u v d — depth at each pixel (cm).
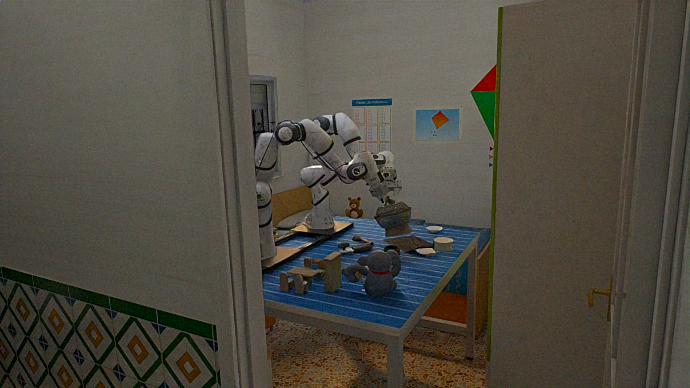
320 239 258.8
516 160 187.5
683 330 61.6
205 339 111.2
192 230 106.7
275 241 256.7
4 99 136.0
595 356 186.3
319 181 273.6
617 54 164.3
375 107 423.2
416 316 176.8
